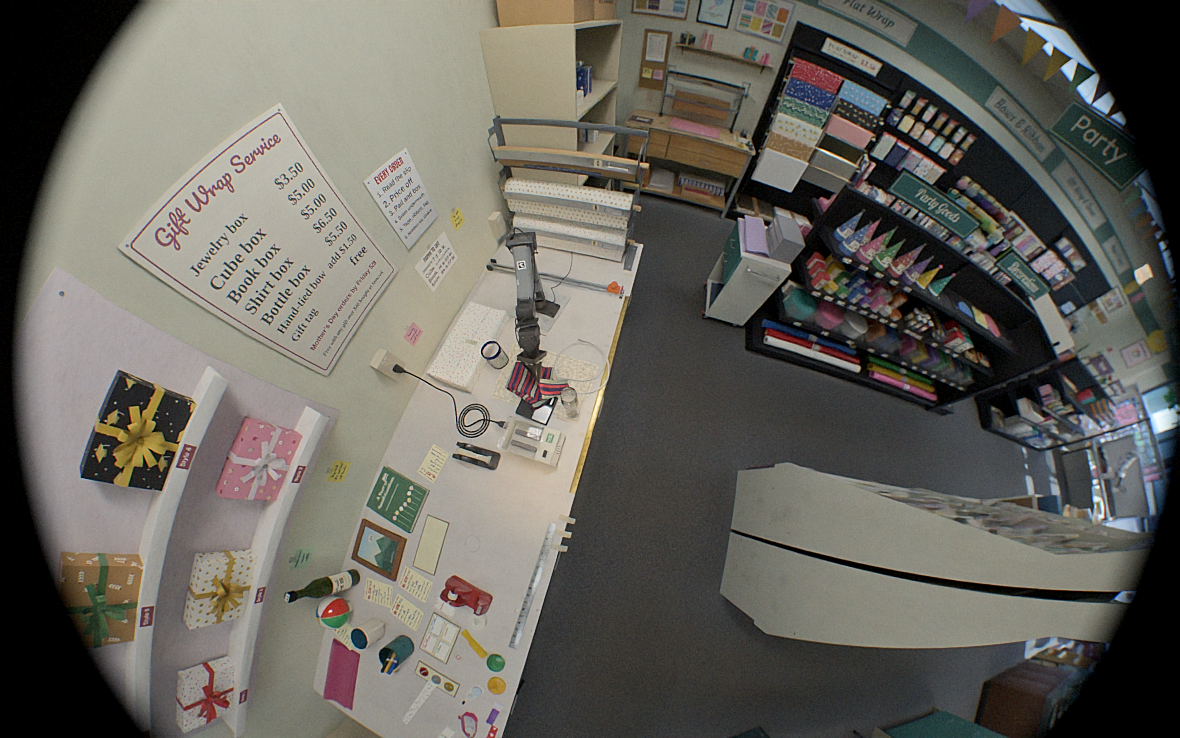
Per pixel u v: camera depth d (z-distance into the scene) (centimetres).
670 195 292.8
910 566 47.3
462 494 85.4
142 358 16.8
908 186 92.0
